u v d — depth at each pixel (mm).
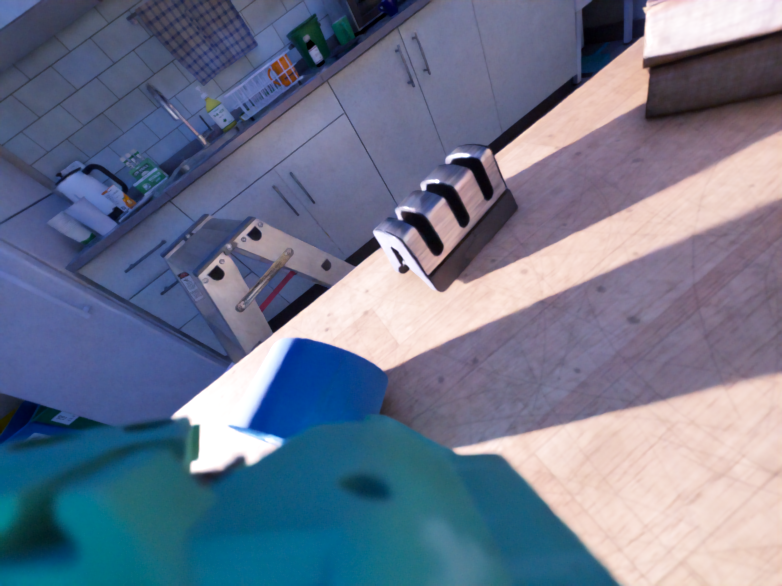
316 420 110
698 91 173
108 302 1251
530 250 177
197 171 1176
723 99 173
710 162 158
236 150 1217
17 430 1639
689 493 92
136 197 1590
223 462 186
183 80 1462
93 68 1320
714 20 151
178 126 1535
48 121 1336
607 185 181
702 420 100
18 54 1187
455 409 140
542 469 112
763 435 92
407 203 180
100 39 1290
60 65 1276
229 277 760
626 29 1891
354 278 242
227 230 864
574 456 110
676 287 129
